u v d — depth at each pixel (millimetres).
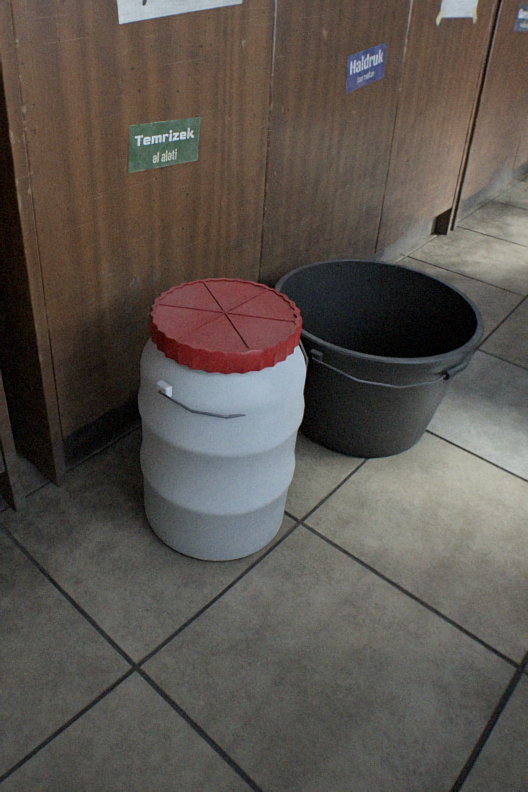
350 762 604
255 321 727
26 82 675
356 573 807
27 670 718
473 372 1177
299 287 1105
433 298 1052
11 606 797
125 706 674
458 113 1502
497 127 1740
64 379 901
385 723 635
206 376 699
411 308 1094
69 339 877
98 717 664
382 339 1151
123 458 1034
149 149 837
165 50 788
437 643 709
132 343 972
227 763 615
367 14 1064
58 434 935
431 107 1380
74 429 958
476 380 1154
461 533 848
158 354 746
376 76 1161
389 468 972
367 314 1149
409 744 614
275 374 704
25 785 605
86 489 977
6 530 915
